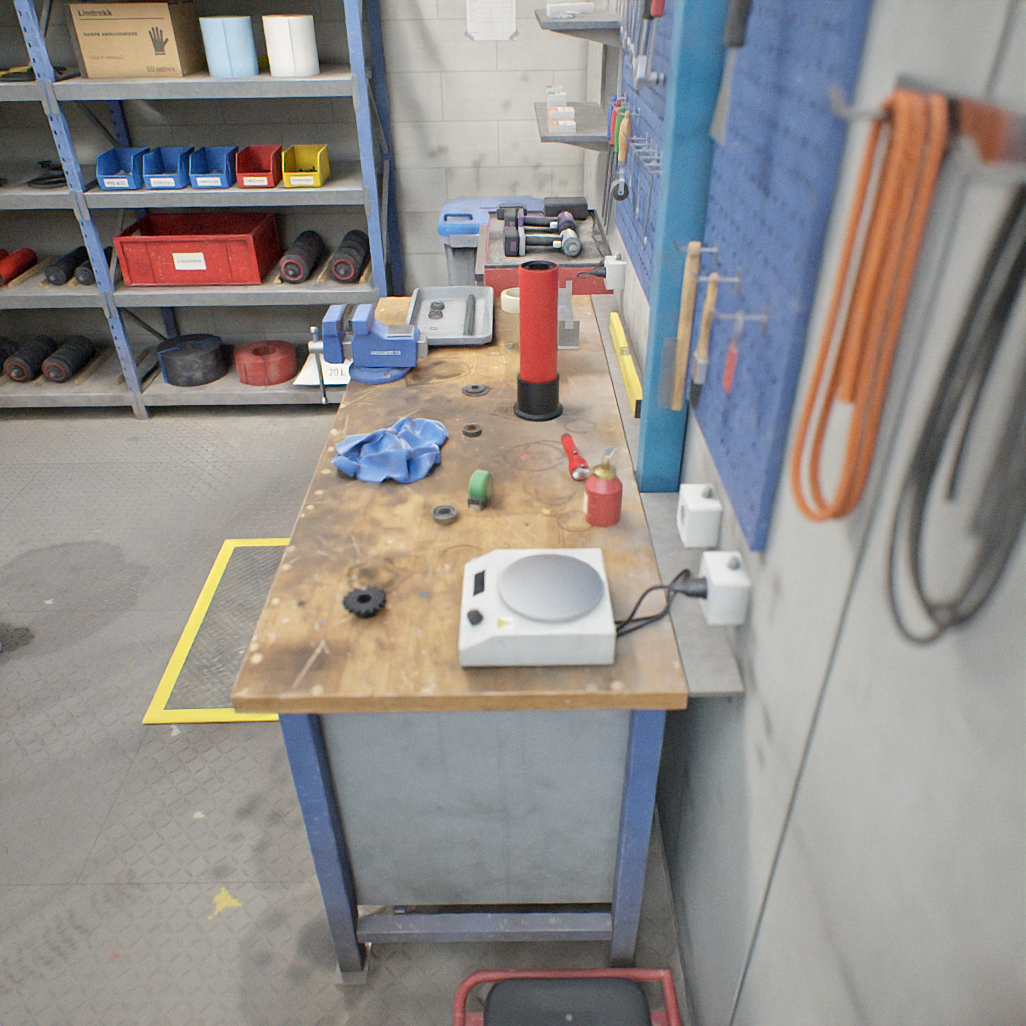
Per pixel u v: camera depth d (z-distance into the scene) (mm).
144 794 2172
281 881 1961
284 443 3751
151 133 3803
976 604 585
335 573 1512
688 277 1324
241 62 3206
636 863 1562
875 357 735
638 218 2113
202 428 3883
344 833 1592
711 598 1235
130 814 2121
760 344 1088
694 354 1263
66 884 1962
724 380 1118
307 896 1928
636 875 1584
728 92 1034
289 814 2115
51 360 3917
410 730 1431
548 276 1820
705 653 1326
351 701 1267
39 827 2093
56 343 4187
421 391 2147
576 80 3689
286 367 3943
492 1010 1561
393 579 1495
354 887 1692
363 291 3607
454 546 1574
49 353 4123
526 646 1273
